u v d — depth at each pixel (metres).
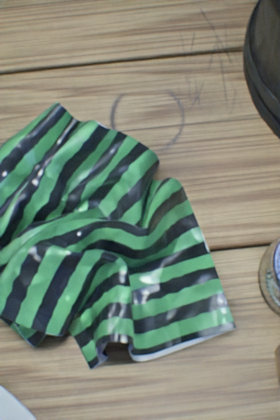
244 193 0.879
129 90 0.904
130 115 0.898
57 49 0.915
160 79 0.907
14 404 0.812
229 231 0.870
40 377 0.839
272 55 0.809
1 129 0.895
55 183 0.839
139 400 0.833
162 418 0.829
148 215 0.833
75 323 0.842
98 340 0.792
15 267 0.792
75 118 0.873
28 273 0.792
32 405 0.833
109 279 0.807
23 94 0.904
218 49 0.915
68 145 0.838
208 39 0.917
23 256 0.790
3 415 0.812
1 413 0.812
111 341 0.778
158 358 0.842
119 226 0.823
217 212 0.875
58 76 0.908
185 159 0.887
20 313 0.799
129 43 0.916
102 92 0.904
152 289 0.854
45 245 0.789
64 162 0.842
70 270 0.790
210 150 0.889
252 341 0.846
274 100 0.842
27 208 0.838
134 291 0.856
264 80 0.849
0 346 0.846
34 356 0.843
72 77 0.908
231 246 0.869
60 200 0.844
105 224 0.820
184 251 0.864
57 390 0.836
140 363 0.841
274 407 0.831
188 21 0.921
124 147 0.858
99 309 0.815
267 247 0.867
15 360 0.842
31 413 0.831
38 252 0.787
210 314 0.837
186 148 0.890
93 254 0.791
